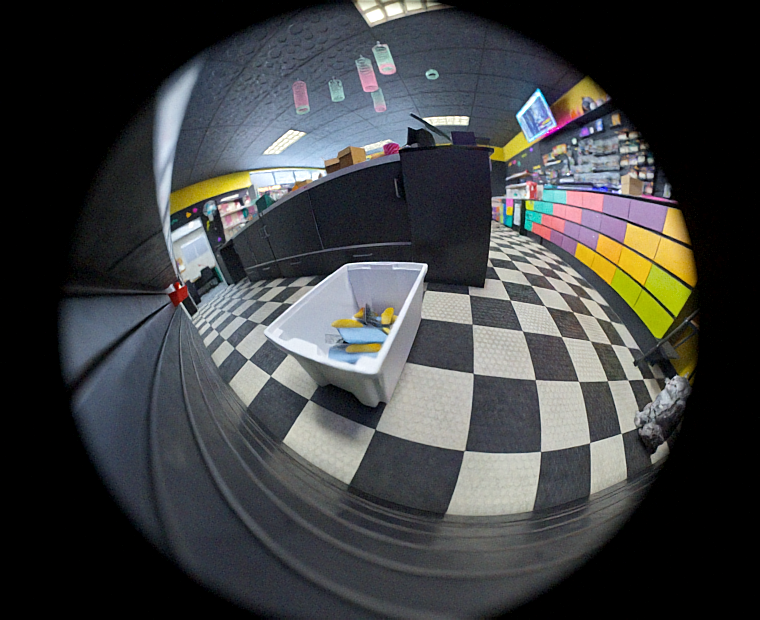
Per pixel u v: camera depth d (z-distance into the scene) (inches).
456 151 20.41
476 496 8.58
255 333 40.71
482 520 4.97
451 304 36.09
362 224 45.63
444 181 26.66
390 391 20.32
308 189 41.96
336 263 58.15
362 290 35.37
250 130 36.32
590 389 10.03
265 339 37.47
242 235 67.72
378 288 32.83
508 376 19.49
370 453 15.77
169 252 7.11
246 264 84.17
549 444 9.06
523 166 73.01
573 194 23.33
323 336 28.97
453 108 45.86
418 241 39.21
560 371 15.91
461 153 20.30
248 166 85.47
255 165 91.72
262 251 70.82
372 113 62.85
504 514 5.06
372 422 19.13
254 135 44.37
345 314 34.36
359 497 9.30
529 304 30.69
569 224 35.52
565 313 24.77
